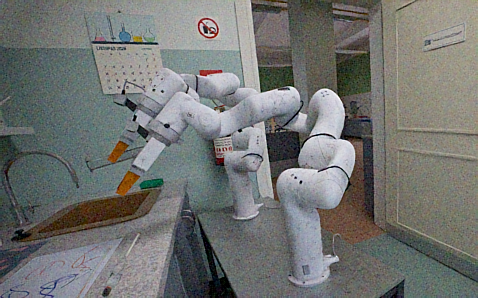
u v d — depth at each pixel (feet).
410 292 4.985
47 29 3.348
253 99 2.266
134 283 1.544
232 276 2.264
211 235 3.128
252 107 2.268
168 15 4.024
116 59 3.793
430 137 5.477
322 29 12.912
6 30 3.149
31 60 3.333
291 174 1.934
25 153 2.576
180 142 2.110
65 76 3.552
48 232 2.393
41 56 3.376
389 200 7.101
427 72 5.205
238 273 2.306
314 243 2.045
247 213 3.586
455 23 4.451
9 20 3.143
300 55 13.194
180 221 3.279
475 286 4.957
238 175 3.467
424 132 5.595
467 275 5.245
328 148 1.996
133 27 3.814
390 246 6.801
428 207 5.896
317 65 13.198
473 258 5.038
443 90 4.965
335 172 1.827
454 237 5.388
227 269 2.378
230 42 4.576
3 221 2.702
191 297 2.856
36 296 1.440
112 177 4.103
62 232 2.374
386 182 7.073
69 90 3.607
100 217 3.495
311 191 1.795
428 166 5.678
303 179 1.854
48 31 3.358
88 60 3.646
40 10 3.272
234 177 3.434
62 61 3.500
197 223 4.946
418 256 6.213
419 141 5.770
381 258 6.275
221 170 4.977
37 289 1.509
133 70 3.931
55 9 3.345
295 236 2.000
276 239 2.931
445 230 5.572
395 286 2.074
